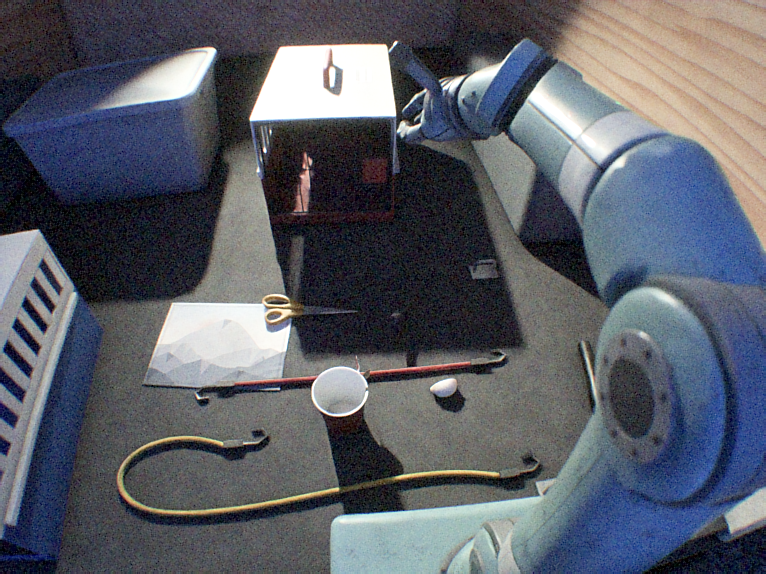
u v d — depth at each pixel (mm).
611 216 180
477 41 1350
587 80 992
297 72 1090
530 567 264
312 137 1409
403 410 791
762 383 114
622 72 851
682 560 691
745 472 117
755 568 1045
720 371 119
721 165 624
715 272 143
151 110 984
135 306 937
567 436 756
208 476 697
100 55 1823
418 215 1159
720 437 117
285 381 815
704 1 583
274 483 695
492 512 545
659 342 141
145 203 1188
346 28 1933
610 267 179
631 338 155
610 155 191
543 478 706
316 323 918
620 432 161
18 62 1379
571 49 1040
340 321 923
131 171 1128
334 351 873
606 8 858
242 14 1818
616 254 176
